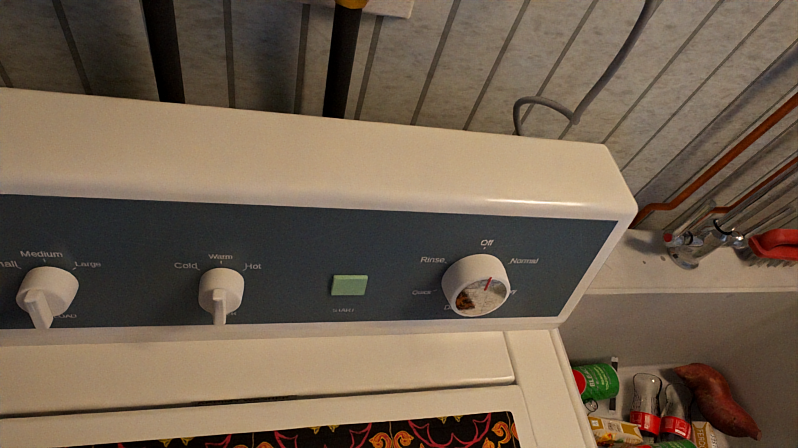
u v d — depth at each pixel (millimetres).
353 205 353
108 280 353
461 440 420
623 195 424
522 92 508
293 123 374
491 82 491
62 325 375
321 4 387
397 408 424
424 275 418
